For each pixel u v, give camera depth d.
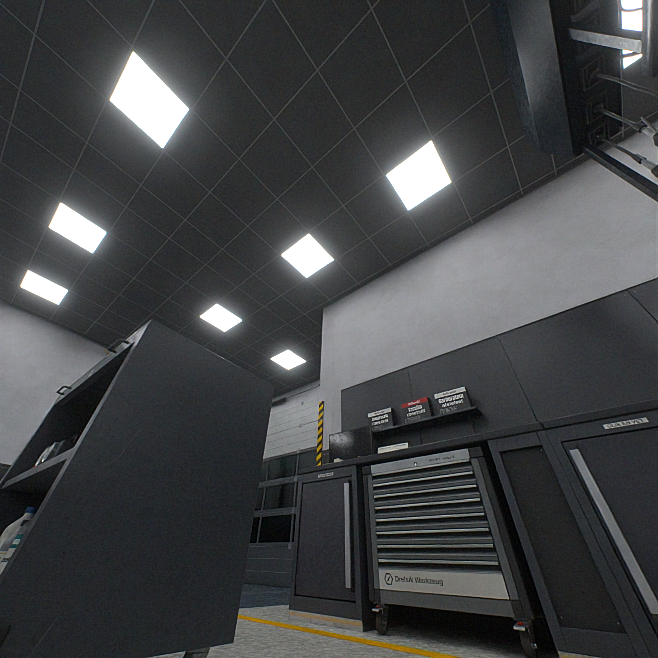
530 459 1.652
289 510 5.601
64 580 0.595
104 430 0.746
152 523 0.750
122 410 0.795
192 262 4.436
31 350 5.278
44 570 0.580
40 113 2.998
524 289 2.879
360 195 3.559
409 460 2.081
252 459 1.064
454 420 2.645
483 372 2.698
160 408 0.876
